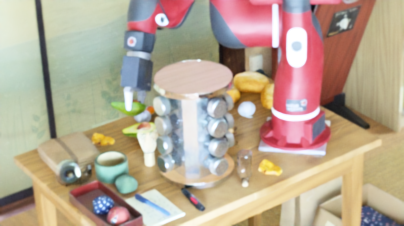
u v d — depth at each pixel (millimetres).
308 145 2893
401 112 4436
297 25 2768
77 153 2856
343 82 4468
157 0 2906
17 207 3991
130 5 2907
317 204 3641
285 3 2755
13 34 3736
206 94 2600
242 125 3054
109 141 2972
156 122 2685
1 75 3772
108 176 2773
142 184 2775
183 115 2659
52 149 2886
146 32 2895
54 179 2810
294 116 2877
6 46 3737
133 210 2621
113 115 4122
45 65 3831
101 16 3902
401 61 4268
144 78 2920
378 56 4379
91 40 3916
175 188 2752
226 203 2679
